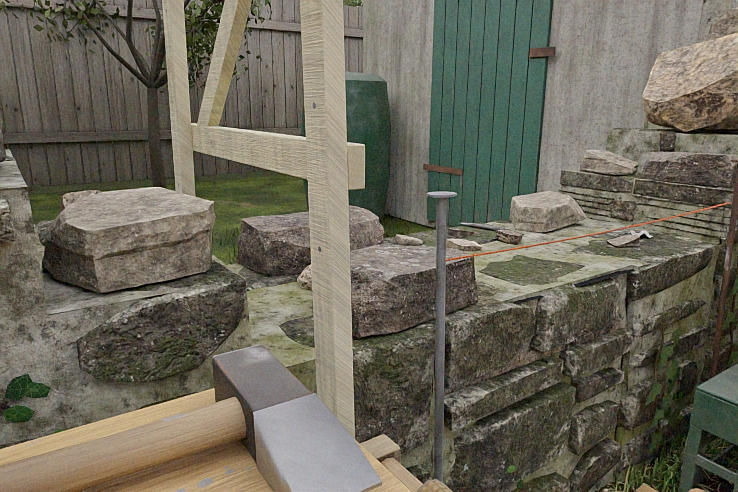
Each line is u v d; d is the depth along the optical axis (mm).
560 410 916
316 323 579
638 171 1497
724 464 1160
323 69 496
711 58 1343
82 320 485
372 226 1029
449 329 733
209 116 833
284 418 331
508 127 2718
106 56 4492
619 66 2226
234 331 569
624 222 1359
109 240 499
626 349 1006
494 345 790
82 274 516
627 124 2232
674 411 1123
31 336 463
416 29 3214
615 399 1067
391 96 3500
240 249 984
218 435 342
